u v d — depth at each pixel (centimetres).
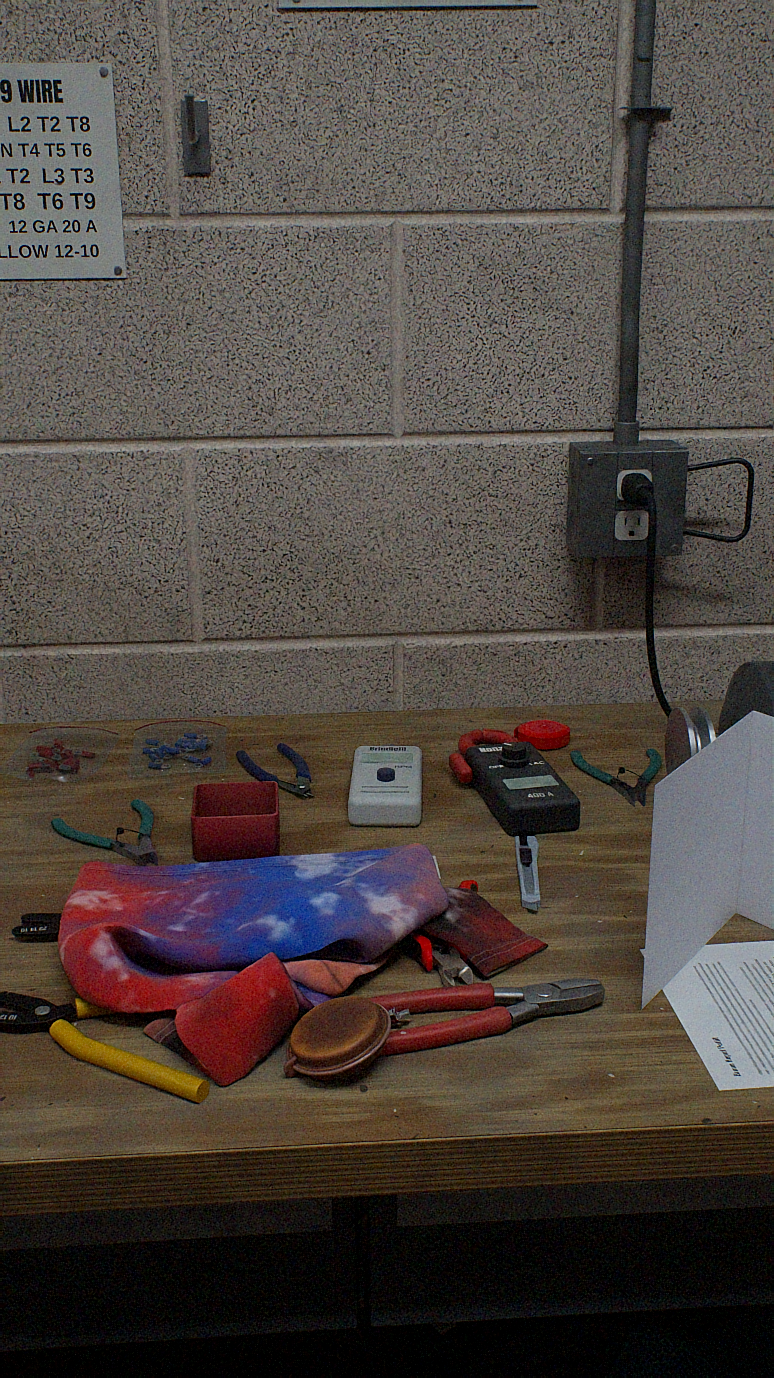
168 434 137.8
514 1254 89.6
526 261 134.9
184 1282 88.5
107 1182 81.4
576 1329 151.1
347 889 99.8
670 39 129.3
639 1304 91.7
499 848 117.3
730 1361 154.2
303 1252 88.4
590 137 131.6
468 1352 152.0
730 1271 91.3
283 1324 90.1
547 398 139.3
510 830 119.0
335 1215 87.6
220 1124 83.4
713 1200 86.1
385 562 143.7
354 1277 89.4
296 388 137.2
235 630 144.9
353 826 121.5
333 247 133.1
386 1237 88.5
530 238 134.2
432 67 128.7
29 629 143.3
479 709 148.0
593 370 138.7
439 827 121.2
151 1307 88.9
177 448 138.5
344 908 97.6
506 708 148.2
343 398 137.9
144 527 140.7
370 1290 89.8
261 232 132.2
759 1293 92.1
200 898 103.3
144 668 145.6
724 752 98.1
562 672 149.0
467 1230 88.7
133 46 126.3
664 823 91.4
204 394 136.8
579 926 105.1
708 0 128.5
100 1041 91.6
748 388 140.4
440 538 143.3
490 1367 147.2
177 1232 84.0
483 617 146.4
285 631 145.4
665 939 95.5
